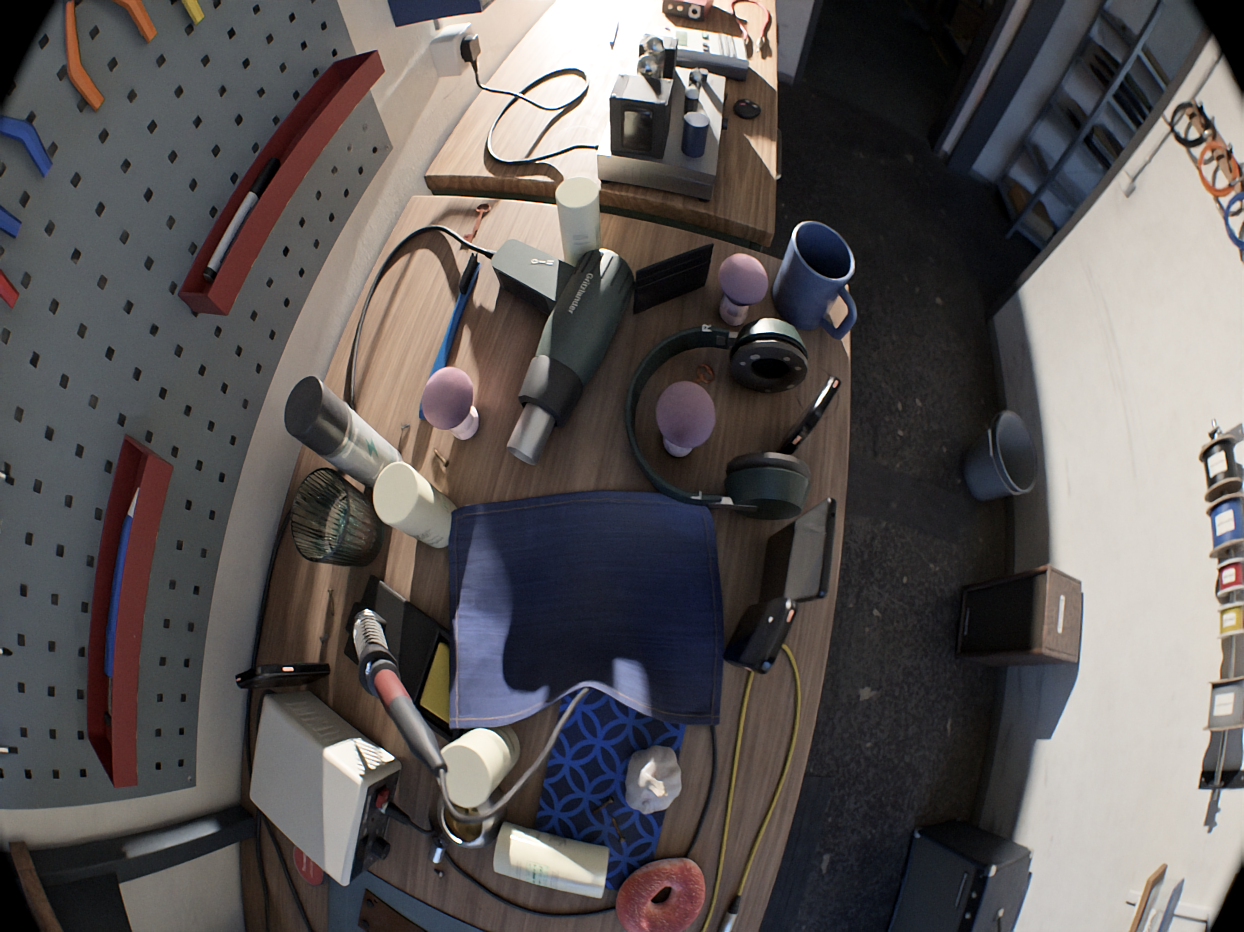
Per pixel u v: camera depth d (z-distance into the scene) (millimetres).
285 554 445
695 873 351
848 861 1082
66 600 127
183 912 190
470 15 540
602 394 497
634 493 466
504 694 390
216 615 354
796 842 1111
